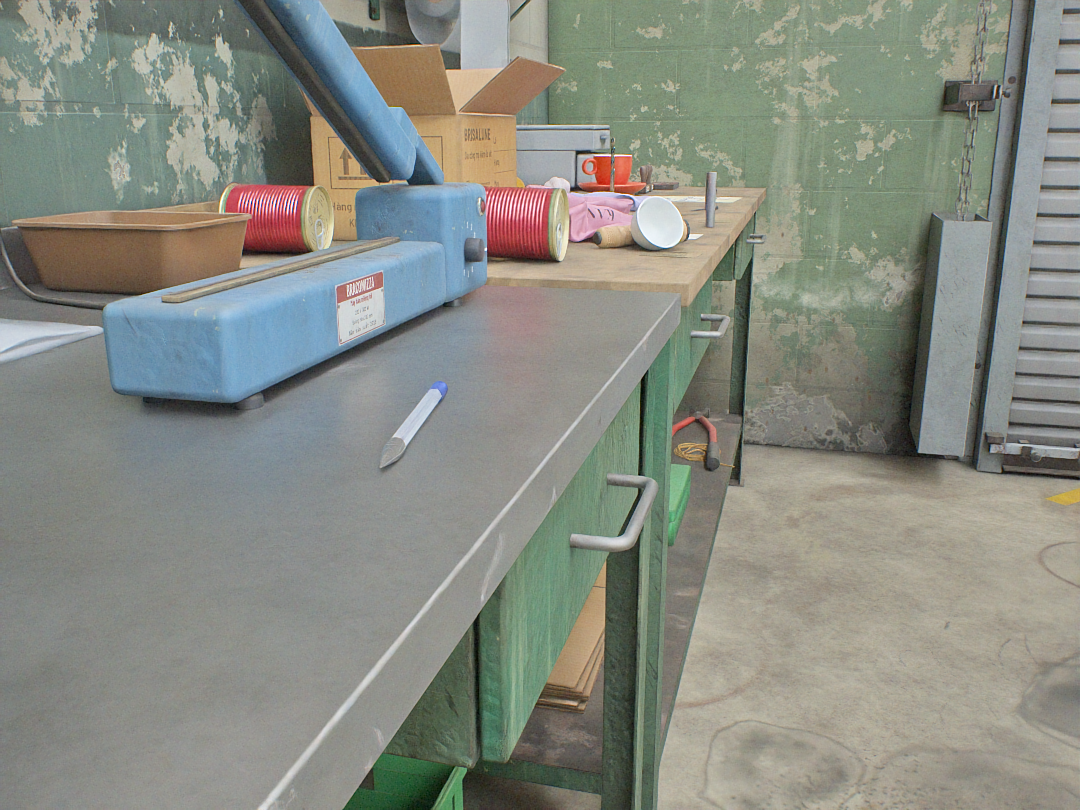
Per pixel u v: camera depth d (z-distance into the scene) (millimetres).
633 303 874
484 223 892
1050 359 2730
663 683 1400
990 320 2791
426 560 355
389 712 295
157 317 521
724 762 1540
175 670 283
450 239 815
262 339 543
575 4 2874
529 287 966
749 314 2593
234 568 349
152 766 240
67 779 235
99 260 924
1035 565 2224
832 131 2777
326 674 281
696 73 2835
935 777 1498
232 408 551
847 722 1641
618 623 1019
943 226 2518
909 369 2897
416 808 1021
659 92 2878
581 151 2481
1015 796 1452
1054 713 1659
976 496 2644
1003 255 2677
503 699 507
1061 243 2649
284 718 260
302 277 616
